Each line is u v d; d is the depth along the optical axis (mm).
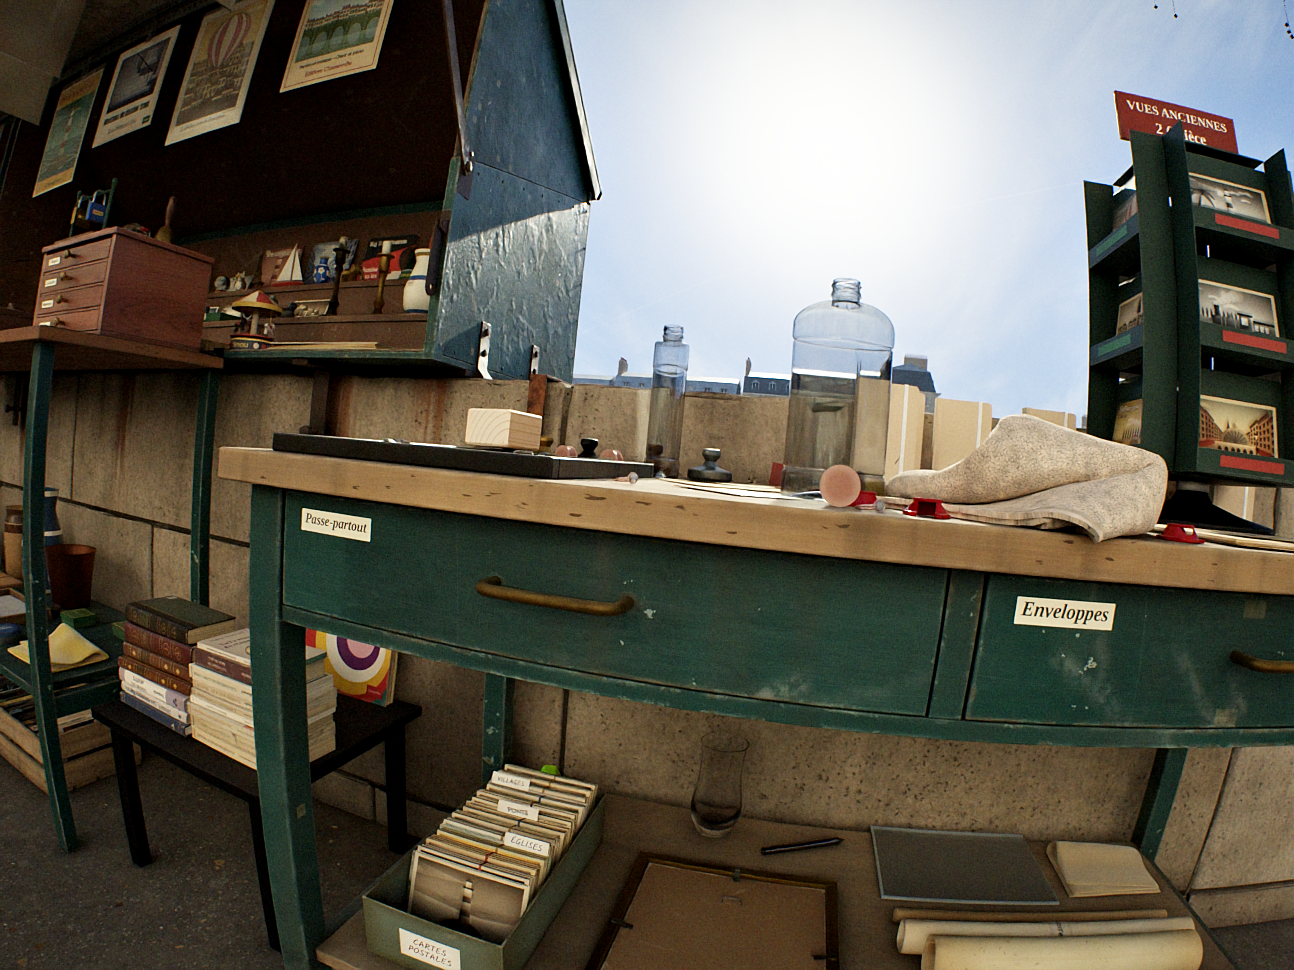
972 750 935
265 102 1554
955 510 437
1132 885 683
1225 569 329
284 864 535
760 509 403
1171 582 339
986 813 926
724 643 437
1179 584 338
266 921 751
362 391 1189
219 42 1228
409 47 1386
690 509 414
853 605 417
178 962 658
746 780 1021
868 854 858
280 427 1237
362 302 1632
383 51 1400
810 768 998
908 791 959
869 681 414
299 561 520
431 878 637
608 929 652
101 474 1406
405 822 1105
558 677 467
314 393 1173
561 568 464
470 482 449
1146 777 857
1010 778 918
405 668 1168
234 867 919
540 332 1440
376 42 1105
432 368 1156
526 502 439
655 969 596
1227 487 745
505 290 1249
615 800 1001
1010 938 563
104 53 1394
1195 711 355
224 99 1211
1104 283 777
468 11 1293
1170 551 340
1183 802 835
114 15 1270
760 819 1016
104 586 1410
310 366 1127
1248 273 581
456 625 484
